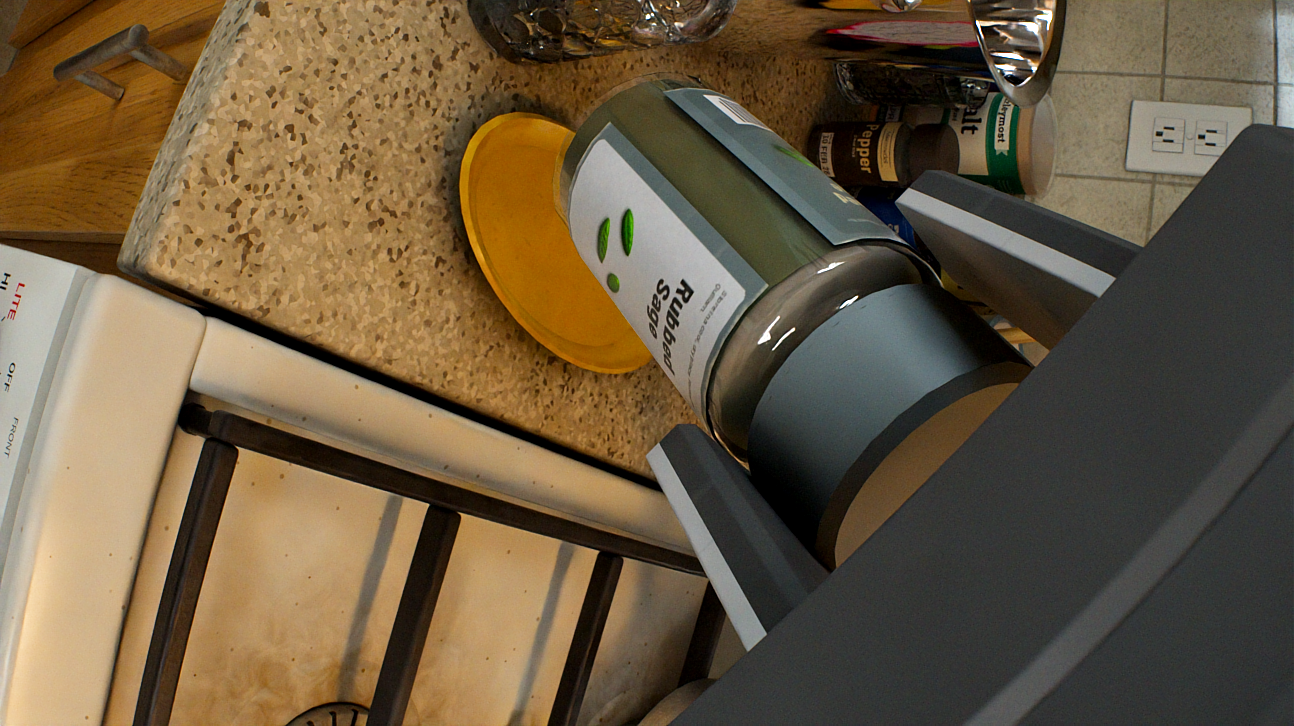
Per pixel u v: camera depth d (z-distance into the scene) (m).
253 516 0.388
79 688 0.313
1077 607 0.068
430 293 0.436
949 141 0.630
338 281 0.395
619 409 0.556
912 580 0.080
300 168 0.372
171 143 0.346
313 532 0.414
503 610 0.518
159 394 0.332
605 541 0.512
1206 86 0.721
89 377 0.308
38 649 0.298
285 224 0.370
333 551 0.424
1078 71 0.799
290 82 0.361
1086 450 0.075
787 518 0.142
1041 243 0.110
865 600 0.083
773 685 0.084
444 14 0.416
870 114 0.758
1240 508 0.064
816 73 0.683
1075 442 0.076
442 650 0.485
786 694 0.082
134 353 0.322
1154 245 0.081
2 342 0.326
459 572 0.488
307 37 0.363
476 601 0.501
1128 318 0.079
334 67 0.376
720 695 0.087
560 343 0.491
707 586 0.630
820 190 0.158
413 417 0.433
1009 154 0.688
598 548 0.509
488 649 0.512
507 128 0.437
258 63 0.348
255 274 0.363
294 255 0.376
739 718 0.084
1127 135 0.756
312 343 0.393
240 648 0.388
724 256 0.151
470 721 0.508
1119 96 0.769
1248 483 0.065
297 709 0.412
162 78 0.465
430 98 0.418
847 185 0.685
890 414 0.124
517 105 0.461
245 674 0.391
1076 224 0.109
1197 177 0.710
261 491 0.390
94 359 0.309
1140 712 0.061
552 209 0.482
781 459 0.138
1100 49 0.791
